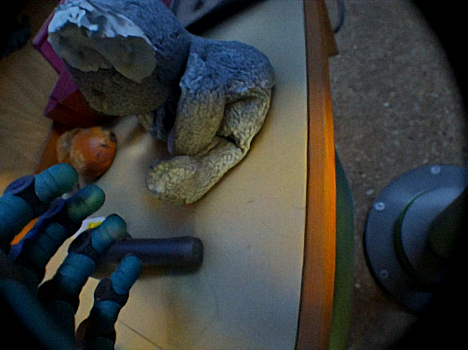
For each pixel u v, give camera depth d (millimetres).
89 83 153
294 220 180
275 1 300
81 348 80
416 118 843
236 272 192
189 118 184
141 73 137
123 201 334
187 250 195
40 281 82
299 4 269
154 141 344
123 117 446
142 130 379
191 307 204
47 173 87
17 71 472
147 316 229
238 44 213
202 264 214
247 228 201
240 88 192
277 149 213
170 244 202
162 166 201
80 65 122
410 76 908
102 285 101
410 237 626
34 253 82
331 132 212
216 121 198
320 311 145
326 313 150
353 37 1155
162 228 264
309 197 180
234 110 205
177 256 195
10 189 79
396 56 975
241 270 190
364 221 838
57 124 537
